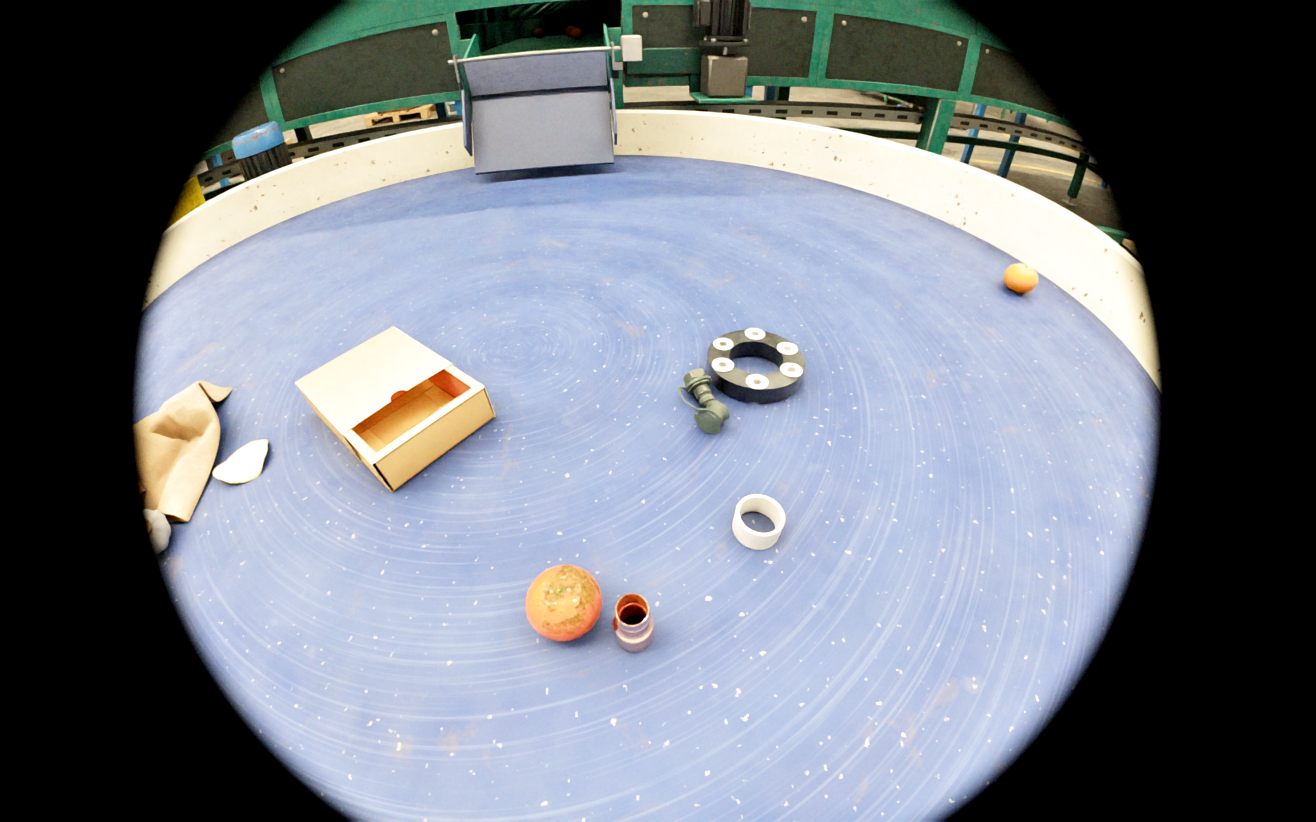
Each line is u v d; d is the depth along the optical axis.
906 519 0.409
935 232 0.895
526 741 0.288
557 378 0.565
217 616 0.337
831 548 0.391
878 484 0.440
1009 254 0.831
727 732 0.291
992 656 0.314
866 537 0.398
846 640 0.333
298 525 0.411
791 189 1.070
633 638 0.314
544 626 0.313
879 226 0.909
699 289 0.719
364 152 1.134
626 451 0.477
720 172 1.169
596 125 1.139
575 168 1.218
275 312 0.710
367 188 1.171
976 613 0.341
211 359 0.619
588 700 0.308
